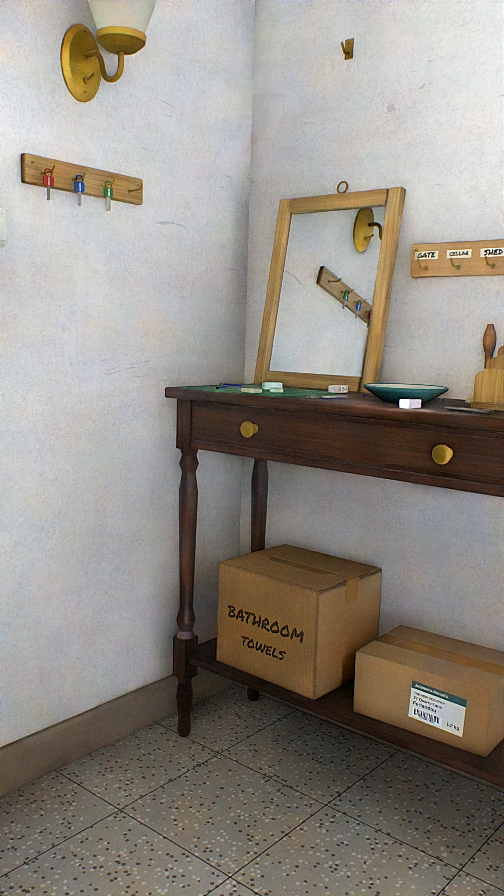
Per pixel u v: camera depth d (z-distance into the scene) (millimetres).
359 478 1912
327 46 1866
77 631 1777
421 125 1731
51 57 1567
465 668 1536
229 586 1807
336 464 1551
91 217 1682
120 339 1779
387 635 1694
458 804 1671
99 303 1724
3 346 1556
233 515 2147
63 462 1697
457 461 1381
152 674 1976
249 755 1841
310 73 1903
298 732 1954
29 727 1705
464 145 1672
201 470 2031
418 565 1829
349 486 1932
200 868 1447
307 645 1667
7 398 1576
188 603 1869
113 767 1773
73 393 1697
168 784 1713
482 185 1655
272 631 1731
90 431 1743
